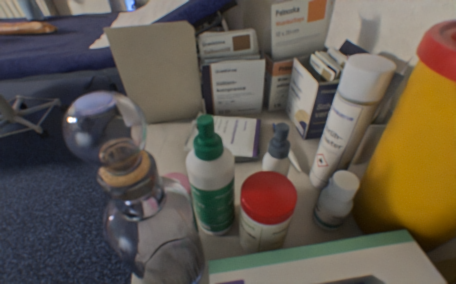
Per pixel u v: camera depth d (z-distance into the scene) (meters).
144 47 0.416
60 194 1.186
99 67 0.881
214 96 0.495
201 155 0.234
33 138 1.525
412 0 0.387
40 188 1.218
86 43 0.960
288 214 0.231
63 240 1.005
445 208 0.221
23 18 1.272
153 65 0.440
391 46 0.438
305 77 0.424
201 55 0.458
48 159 1.377
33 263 0.938
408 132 0.219
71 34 1.054
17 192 1.203
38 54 0.870
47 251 0.972
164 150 0.459
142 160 0.169
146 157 0.171
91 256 0.951
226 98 0.502
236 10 1.003
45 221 1.075
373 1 0.464
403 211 0.253
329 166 0.340
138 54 0.422
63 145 1.466
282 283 0.222
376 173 0.274
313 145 0.458
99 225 1.053
